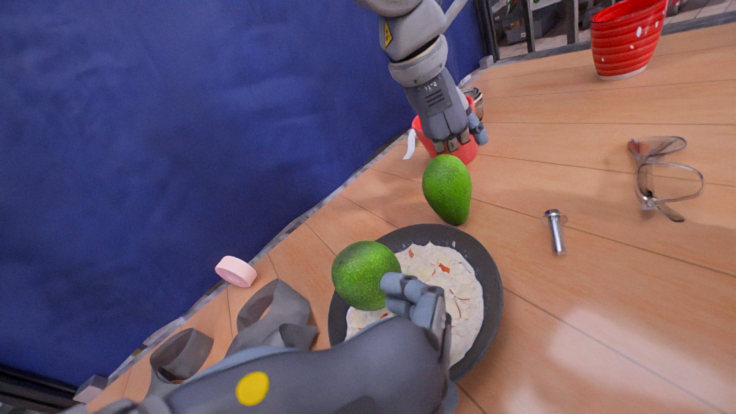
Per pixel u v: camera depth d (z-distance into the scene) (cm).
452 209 32.4
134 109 41.0
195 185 47.8
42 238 39.2
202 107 45.9
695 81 34.9
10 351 40.4
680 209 24.2
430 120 30.6
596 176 31.1
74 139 38.0
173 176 45.5
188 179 47.0
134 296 47.7
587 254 25.0
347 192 58.3
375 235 42.3
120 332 49.5
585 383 18.7
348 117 61.8
